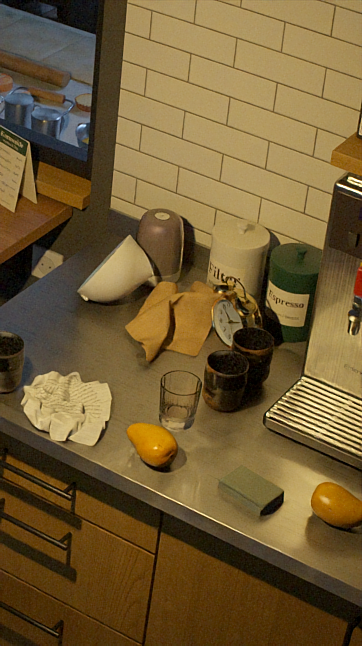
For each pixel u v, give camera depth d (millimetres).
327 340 2847
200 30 3037
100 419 2812
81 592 2991
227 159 3136
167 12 3067
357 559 2542
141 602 2894
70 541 2944
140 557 2840
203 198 3219
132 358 3015
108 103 3275
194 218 3257
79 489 2862
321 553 2554
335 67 2881
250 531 2597
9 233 3337
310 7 2857
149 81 3172
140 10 3106
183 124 3167
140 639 2944
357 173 2661
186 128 3166
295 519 2626
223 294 3073
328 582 2517
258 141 3068
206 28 3026
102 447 2779
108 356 3017
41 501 2944
